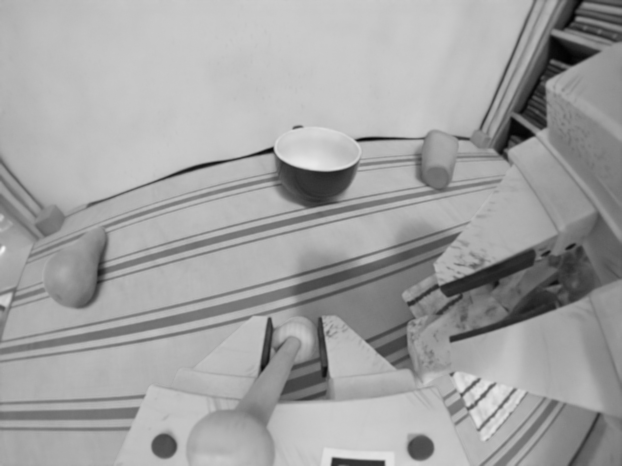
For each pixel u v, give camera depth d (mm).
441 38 243
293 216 273
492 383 151
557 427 110
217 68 227
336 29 220
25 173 197
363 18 209
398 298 214
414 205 293
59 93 152
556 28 305
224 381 67
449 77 314
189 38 185
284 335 100
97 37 132
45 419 109
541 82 442
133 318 191
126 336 179
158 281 217
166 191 302
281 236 255
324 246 249
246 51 222
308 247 248
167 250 241
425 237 260
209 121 287
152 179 316
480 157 407
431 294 211
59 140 195
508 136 720
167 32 170
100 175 265
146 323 189
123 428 126
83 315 184
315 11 199
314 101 312
